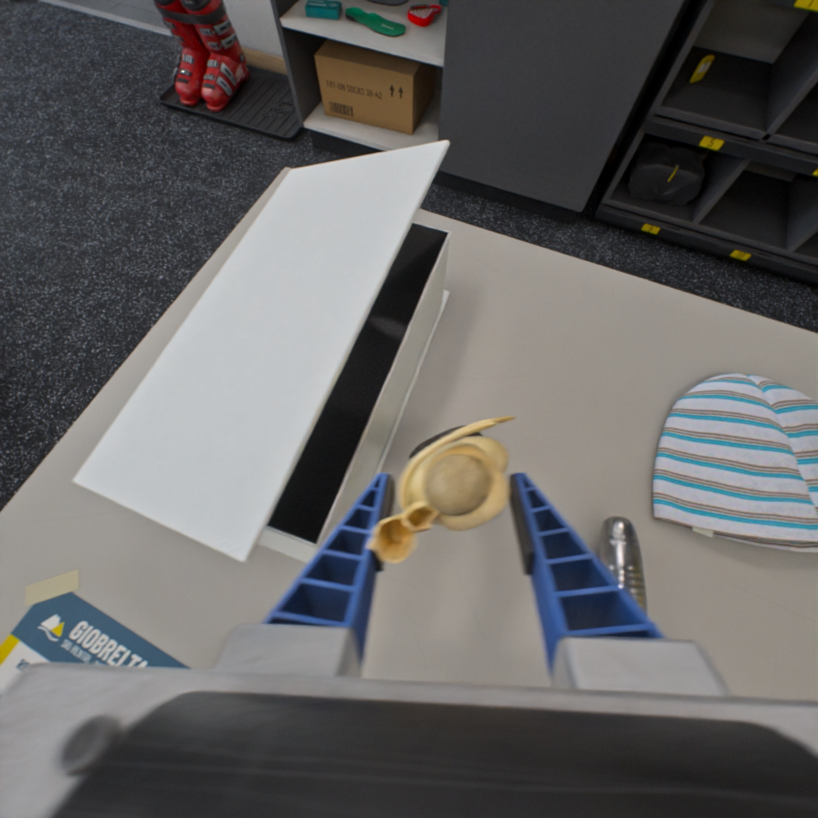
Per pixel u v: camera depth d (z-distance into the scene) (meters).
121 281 1.318
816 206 1.183
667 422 0.330
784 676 0.265
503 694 0.053
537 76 1.047
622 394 0.348
